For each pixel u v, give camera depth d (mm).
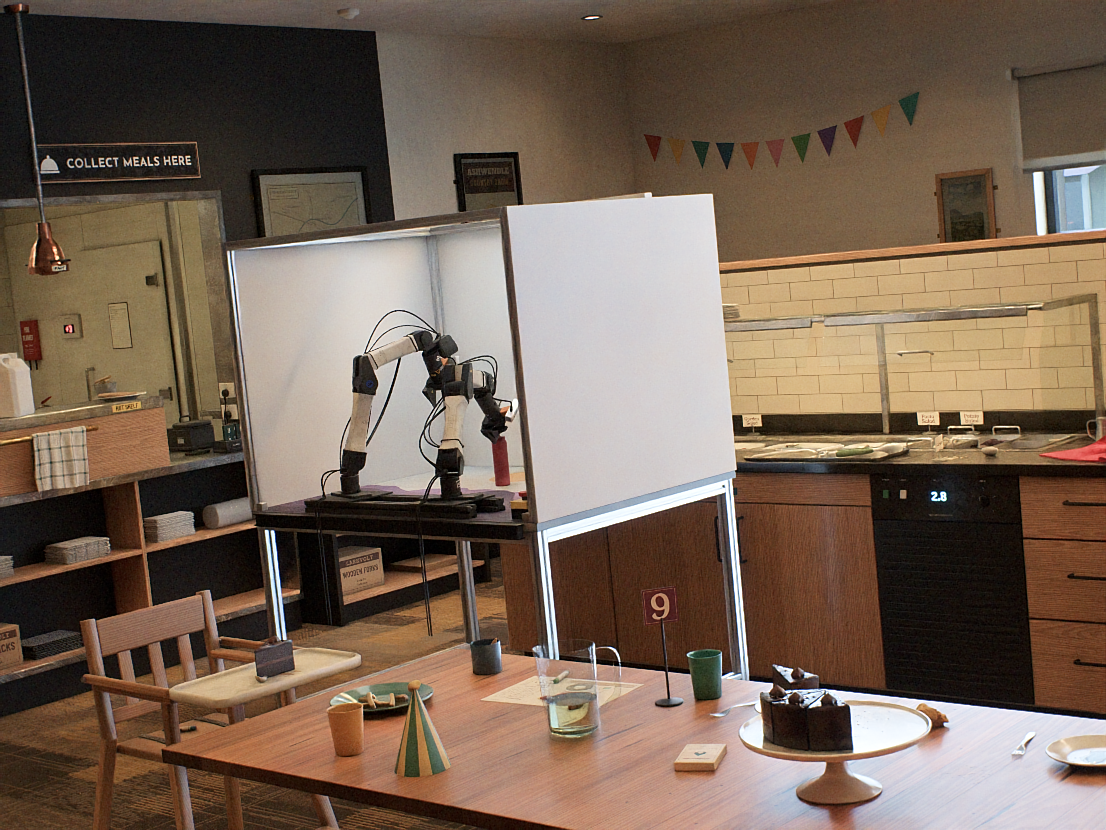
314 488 6112
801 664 6024
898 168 9608
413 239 6491
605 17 9508
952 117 9349
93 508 7716
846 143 9806
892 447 5847
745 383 6963
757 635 6134
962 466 5483
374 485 6274
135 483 7580
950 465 5511
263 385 5944
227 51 8416
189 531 7885
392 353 5694
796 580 5990
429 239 6536
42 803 5817
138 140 8015
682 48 10471
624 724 3419
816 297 6685
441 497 5341
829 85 9829
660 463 5429
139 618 4339
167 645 7743
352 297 6257
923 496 5614
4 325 12297
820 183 9955
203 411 8762
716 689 3539
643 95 10715
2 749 6587
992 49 9144
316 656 4226
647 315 5388
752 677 6275
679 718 3423
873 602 5794
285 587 8360
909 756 3035
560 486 5068
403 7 8444
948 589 5600
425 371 6531
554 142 10265
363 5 8260
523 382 4957
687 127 10525
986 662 5538
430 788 3121
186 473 8105
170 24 8161
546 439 5024
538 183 10151
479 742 3391
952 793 2817
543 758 3240
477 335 6466
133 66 7999
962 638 5590
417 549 9326
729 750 3175
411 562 9008
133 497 7595
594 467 5186
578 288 5139
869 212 9767
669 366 5469
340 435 6206
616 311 5273
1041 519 5347
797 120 10000
